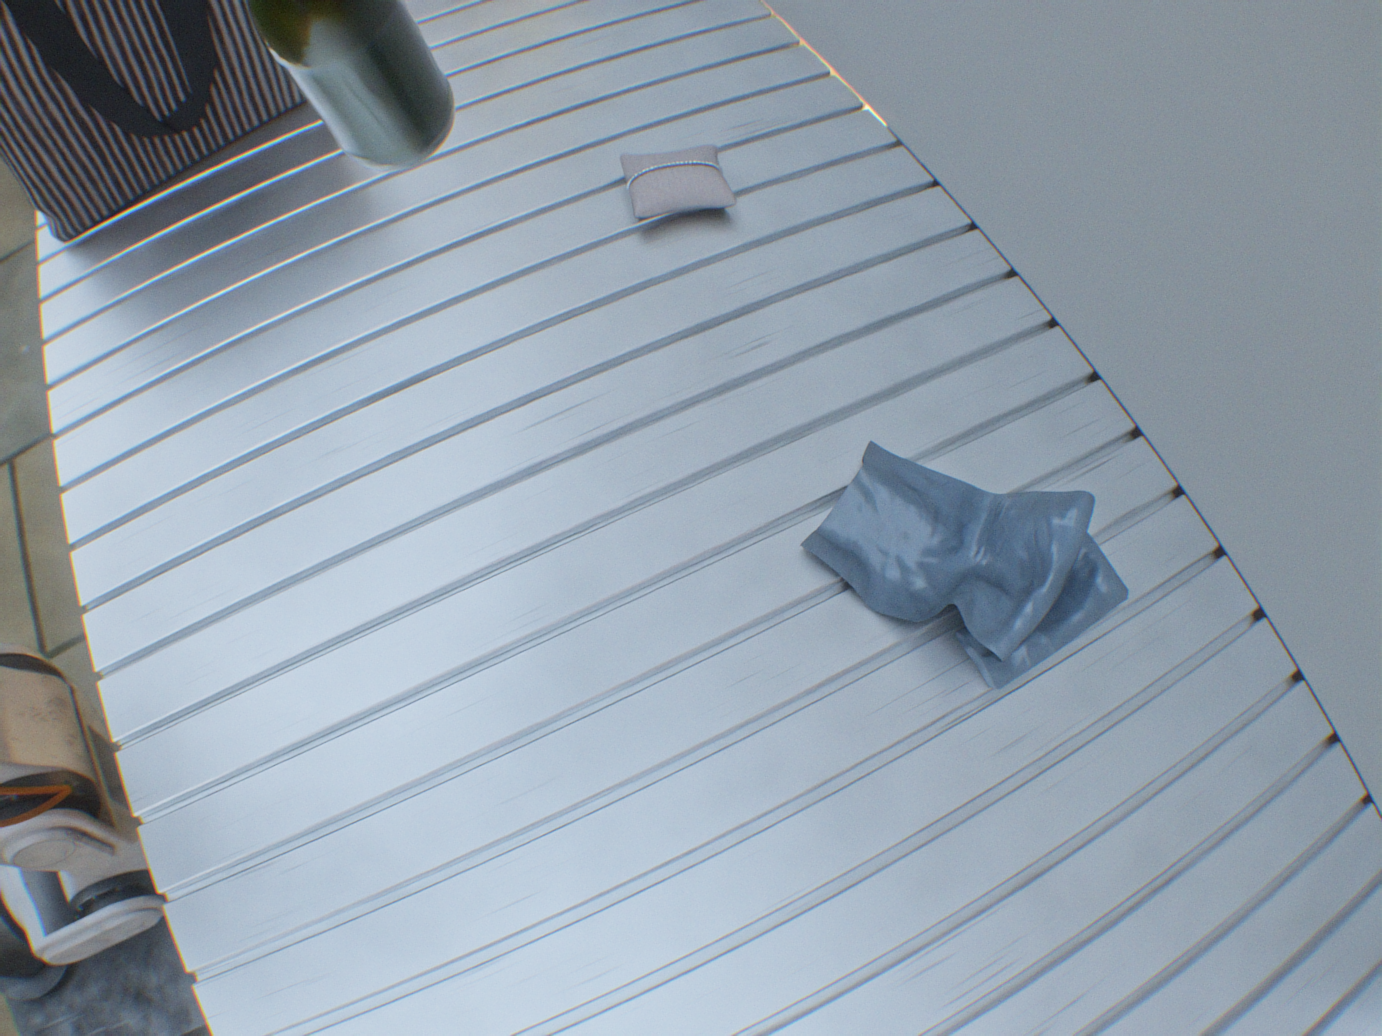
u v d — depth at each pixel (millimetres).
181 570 669
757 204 820
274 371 743
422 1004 550
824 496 703
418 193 825
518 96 882
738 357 751
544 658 648
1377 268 447
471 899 580
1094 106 609
